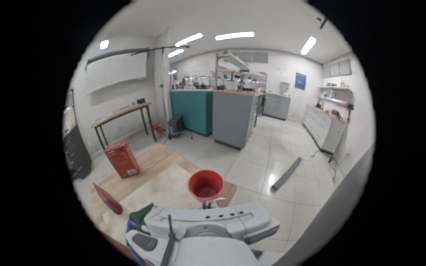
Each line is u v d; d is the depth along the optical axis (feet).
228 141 5.001
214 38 7.249
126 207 0.512
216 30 5.519
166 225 0.217
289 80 8.515
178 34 5.490
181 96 5.623
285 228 1.305
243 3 1.675
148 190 0.866
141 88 5.269
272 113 10.101
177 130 5.402
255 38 6.221
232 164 4.028
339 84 2.518
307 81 7.185
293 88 8.636
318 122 5.284
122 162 0.836
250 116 4.025
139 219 0.463
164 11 1.708
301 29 2.027
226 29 5.279
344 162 2.056
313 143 5.419
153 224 0.200
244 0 1.374
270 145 5.357
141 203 0.667
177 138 5.695
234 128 4.522
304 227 0.996
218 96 4.285
